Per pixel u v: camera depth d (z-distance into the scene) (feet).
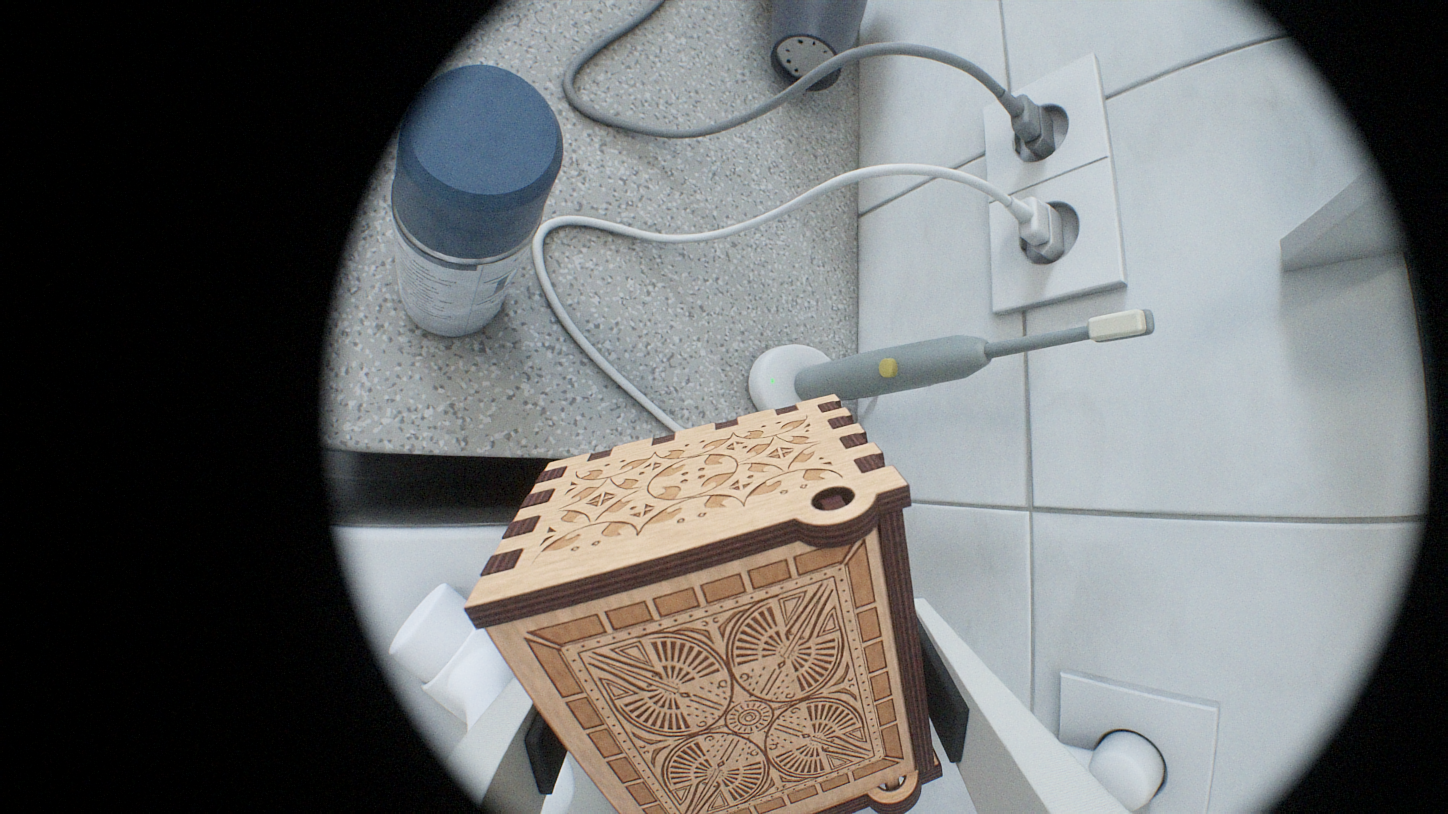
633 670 0.188
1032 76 1.044
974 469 1.087
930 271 1.221
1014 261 1.015
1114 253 0.867
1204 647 0.739
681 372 1.007
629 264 0.942
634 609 0.180
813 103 1.327
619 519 0.201
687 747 0.212
